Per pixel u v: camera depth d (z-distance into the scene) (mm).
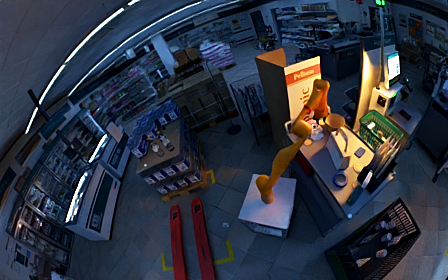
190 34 8682
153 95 5710
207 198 2050
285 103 1296
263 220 986
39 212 1430
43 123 2715
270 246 1293
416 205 589
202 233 1593
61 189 2717
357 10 2585
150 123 2298
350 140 928
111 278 1275
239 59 6648
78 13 908
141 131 2339
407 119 683
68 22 886
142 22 3498
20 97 897
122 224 2130
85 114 4521
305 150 1061
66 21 828
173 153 1789
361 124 987
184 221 1879
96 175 2323
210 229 1683
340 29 3085
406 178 890
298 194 1604
